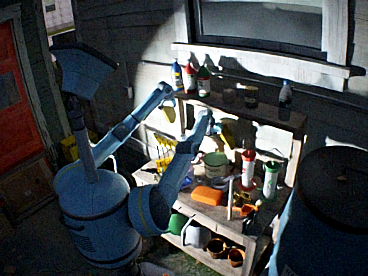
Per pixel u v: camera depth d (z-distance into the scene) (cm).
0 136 249.8
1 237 220.9
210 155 167.6
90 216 87.3
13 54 234.6
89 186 96.6
